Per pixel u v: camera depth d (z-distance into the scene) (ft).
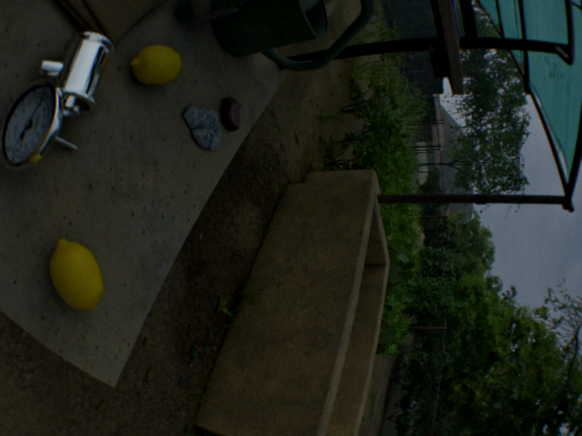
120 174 1.197
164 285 4.829
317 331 5.658
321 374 5.088
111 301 1.139
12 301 0.745
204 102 1.669
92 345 1.029
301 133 9.732
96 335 1.052
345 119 14.282
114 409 3.624
